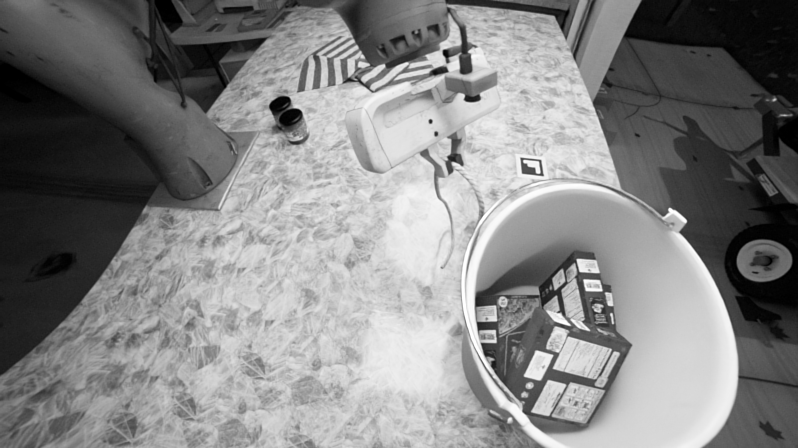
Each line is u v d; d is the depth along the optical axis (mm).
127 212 1829
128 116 487
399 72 936
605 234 413
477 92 255
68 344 533
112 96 450
